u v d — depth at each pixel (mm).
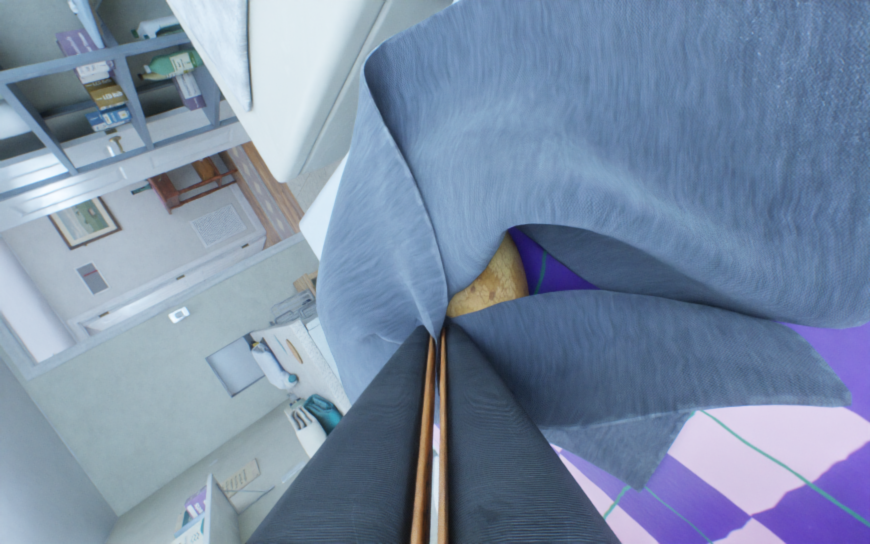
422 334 107
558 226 119
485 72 117
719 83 84
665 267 102
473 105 115
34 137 2256
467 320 117
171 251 4694
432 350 99
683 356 85
